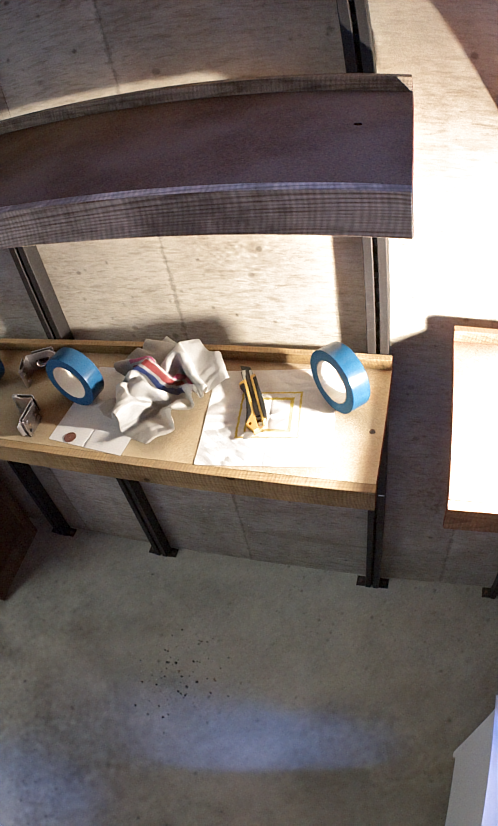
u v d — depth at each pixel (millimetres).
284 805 1309
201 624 1754
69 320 1292
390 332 1077
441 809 1206
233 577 1853
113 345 1222
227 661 1652
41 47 804
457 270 934
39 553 2037
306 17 685
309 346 1161
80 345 1249
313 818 1267
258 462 971
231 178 536
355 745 1399
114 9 732
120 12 735
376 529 1491
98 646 1747
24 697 1642
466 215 853
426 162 809
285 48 732
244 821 1291
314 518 1608
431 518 1467
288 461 962
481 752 983
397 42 676
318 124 614
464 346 959
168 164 593
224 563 1895
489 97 693
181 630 1749
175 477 1008
